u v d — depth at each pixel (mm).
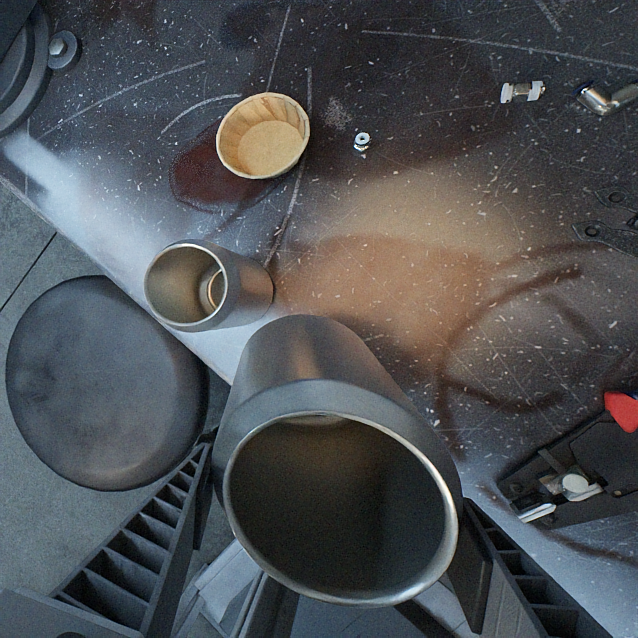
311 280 458
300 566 172
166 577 122
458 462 398
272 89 483
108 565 130
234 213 496
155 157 542
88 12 594
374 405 149
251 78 493
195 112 521
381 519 187
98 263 572
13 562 1636
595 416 359
